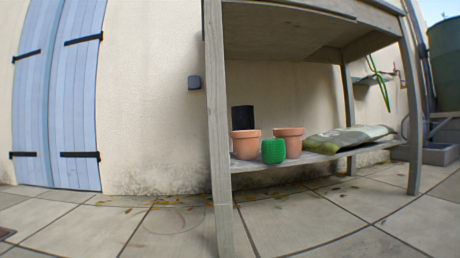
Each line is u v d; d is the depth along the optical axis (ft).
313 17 1.562
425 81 3.937
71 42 2.706
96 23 2.806
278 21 1.686
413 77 1.648
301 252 1.299
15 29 2.423
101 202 2.374
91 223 1.718
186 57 3.042
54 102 2.654
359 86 3.544
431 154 2.473
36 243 1.043
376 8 1.624
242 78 3.166
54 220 1.573
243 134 1.913
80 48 2.755
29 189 2.357
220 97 1.291
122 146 2.852
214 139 1.278
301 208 2.155
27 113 2.524
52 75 2.648
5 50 2.377
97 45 2.813
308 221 1.803
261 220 1.984
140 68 2.926
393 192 1.944
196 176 3.016
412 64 1.653
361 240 1.227
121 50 2.878
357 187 2.433
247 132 1.908
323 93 3.388
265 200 2.570
